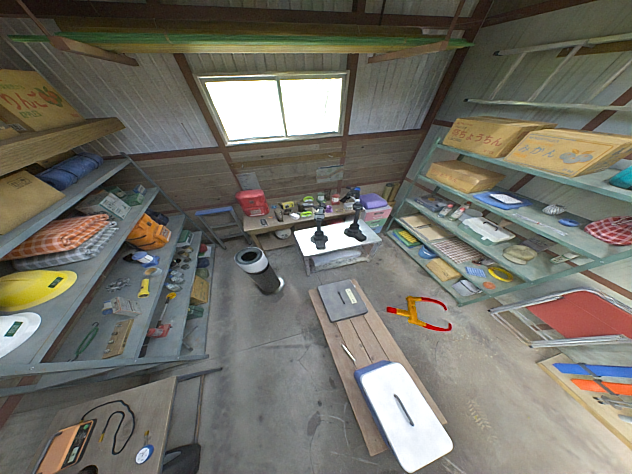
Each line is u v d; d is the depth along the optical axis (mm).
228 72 1273
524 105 1338
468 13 1397
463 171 1531
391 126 2017
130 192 1683
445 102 1836
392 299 2034
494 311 1831
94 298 1285
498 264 1828
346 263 2307
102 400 986
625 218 982
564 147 967
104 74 1189
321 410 1356
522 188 1495
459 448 1199
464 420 1297
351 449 1208
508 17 1275
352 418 1319
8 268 967
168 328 1427
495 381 1460
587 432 1238
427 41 952
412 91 1774
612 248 1006
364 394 1039
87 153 1269
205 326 1774
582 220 1207
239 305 2026
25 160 706
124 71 1200
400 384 967
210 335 1788
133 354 1005
